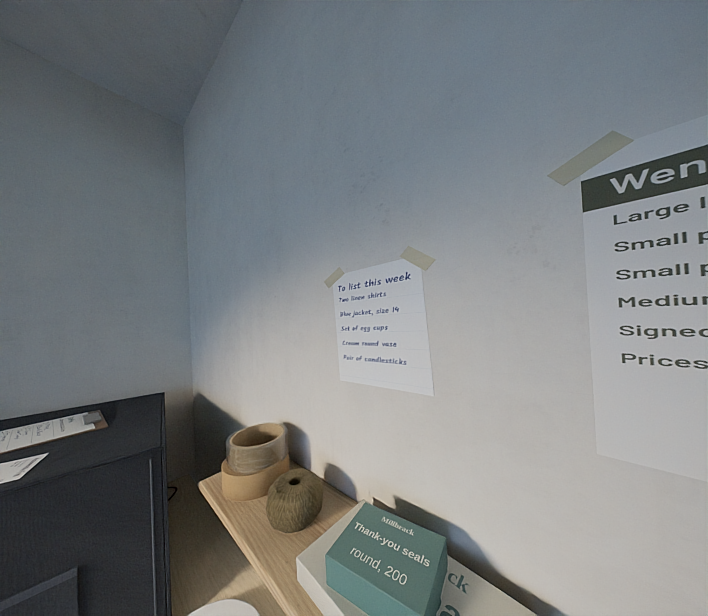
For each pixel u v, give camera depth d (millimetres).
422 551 210
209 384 739
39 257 623
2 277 581
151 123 814
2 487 306
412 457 277
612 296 169
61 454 382
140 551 378
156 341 792
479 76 223
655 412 157
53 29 586
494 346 219
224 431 663
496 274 217
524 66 201
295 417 433
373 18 303
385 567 197
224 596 448
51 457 374
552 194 190
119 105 756
